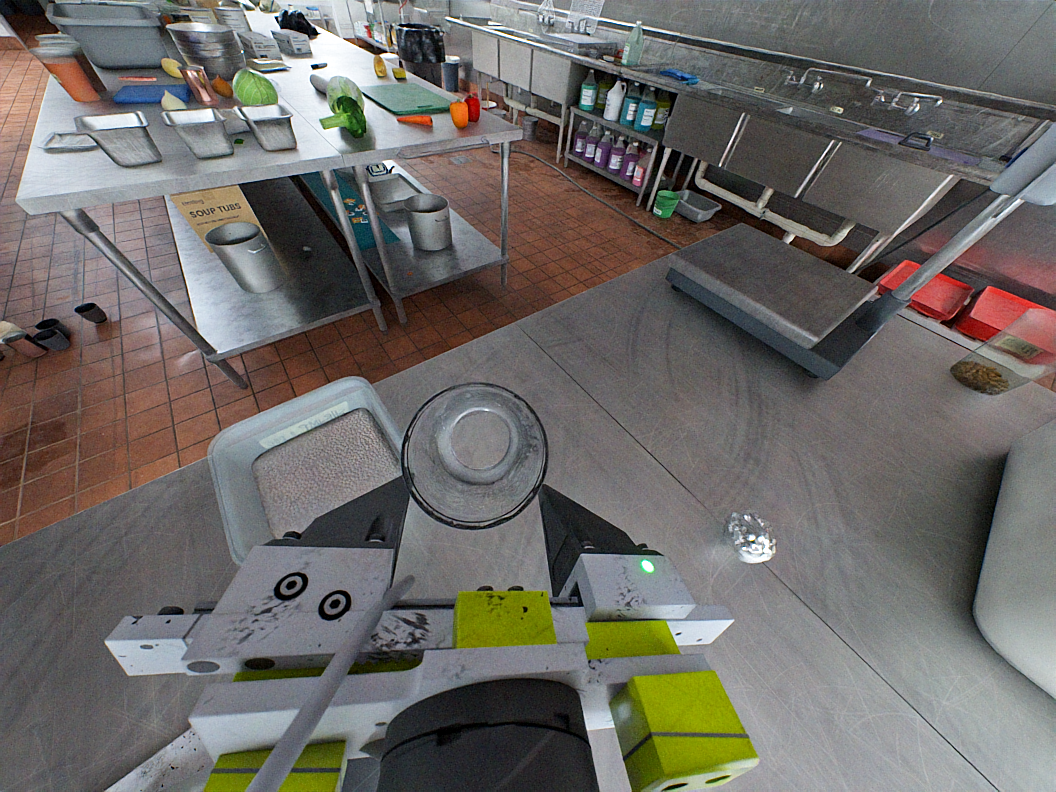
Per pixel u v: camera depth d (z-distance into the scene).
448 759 0.073
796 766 0.332
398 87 1.828
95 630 0.359
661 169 2.928
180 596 0.382
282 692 0.079
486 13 4.551
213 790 0.079
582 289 2.349
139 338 1.789
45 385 1.572
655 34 3.079
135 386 1.603
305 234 2.080
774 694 0.365
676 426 0.576
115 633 0.088
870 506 0.510
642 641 0.118
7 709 0.320
